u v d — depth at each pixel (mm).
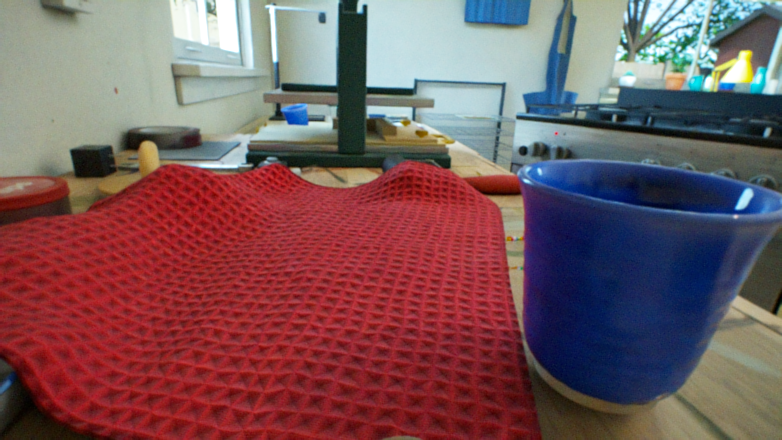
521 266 273
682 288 124
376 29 2346
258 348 186
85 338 182
